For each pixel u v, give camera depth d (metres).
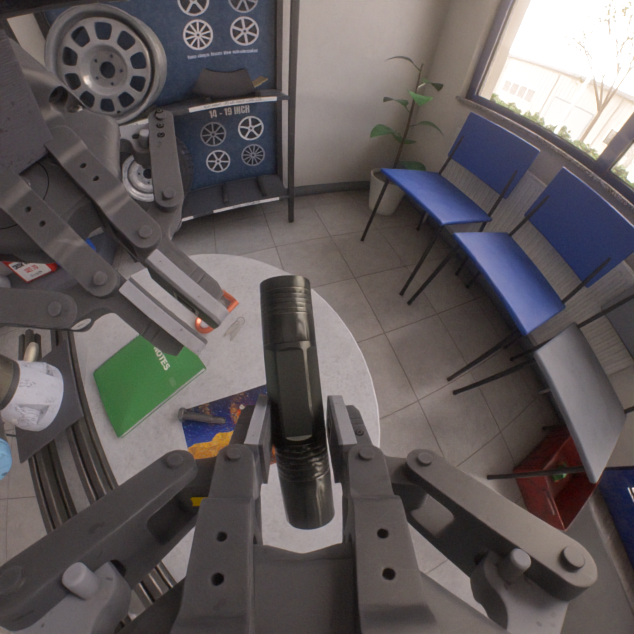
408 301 1.111
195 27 0.523
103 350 0.359
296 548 0.235
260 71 0.792
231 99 0.709
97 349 0.358
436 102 1.034
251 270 0.492
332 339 0.422
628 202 0.392
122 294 0.066
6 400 0.166
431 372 0.939
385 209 1.457
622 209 0.427
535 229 0.760
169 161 0.075
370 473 0.058
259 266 0.499
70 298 0.052
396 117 1.212
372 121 1.208
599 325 0.561
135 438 0.289
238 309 0.439
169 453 0.057
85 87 0.425
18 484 0.434
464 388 0.824
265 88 0.876
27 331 0.309
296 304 0.101
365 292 1.139
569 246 0.585
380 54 0.834
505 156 0.714
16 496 0.406
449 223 0.770
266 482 0.074
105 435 0.279
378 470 0.059
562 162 0.579
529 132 0.640
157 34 0.486
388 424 0.815
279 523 0.254
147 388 0.327
